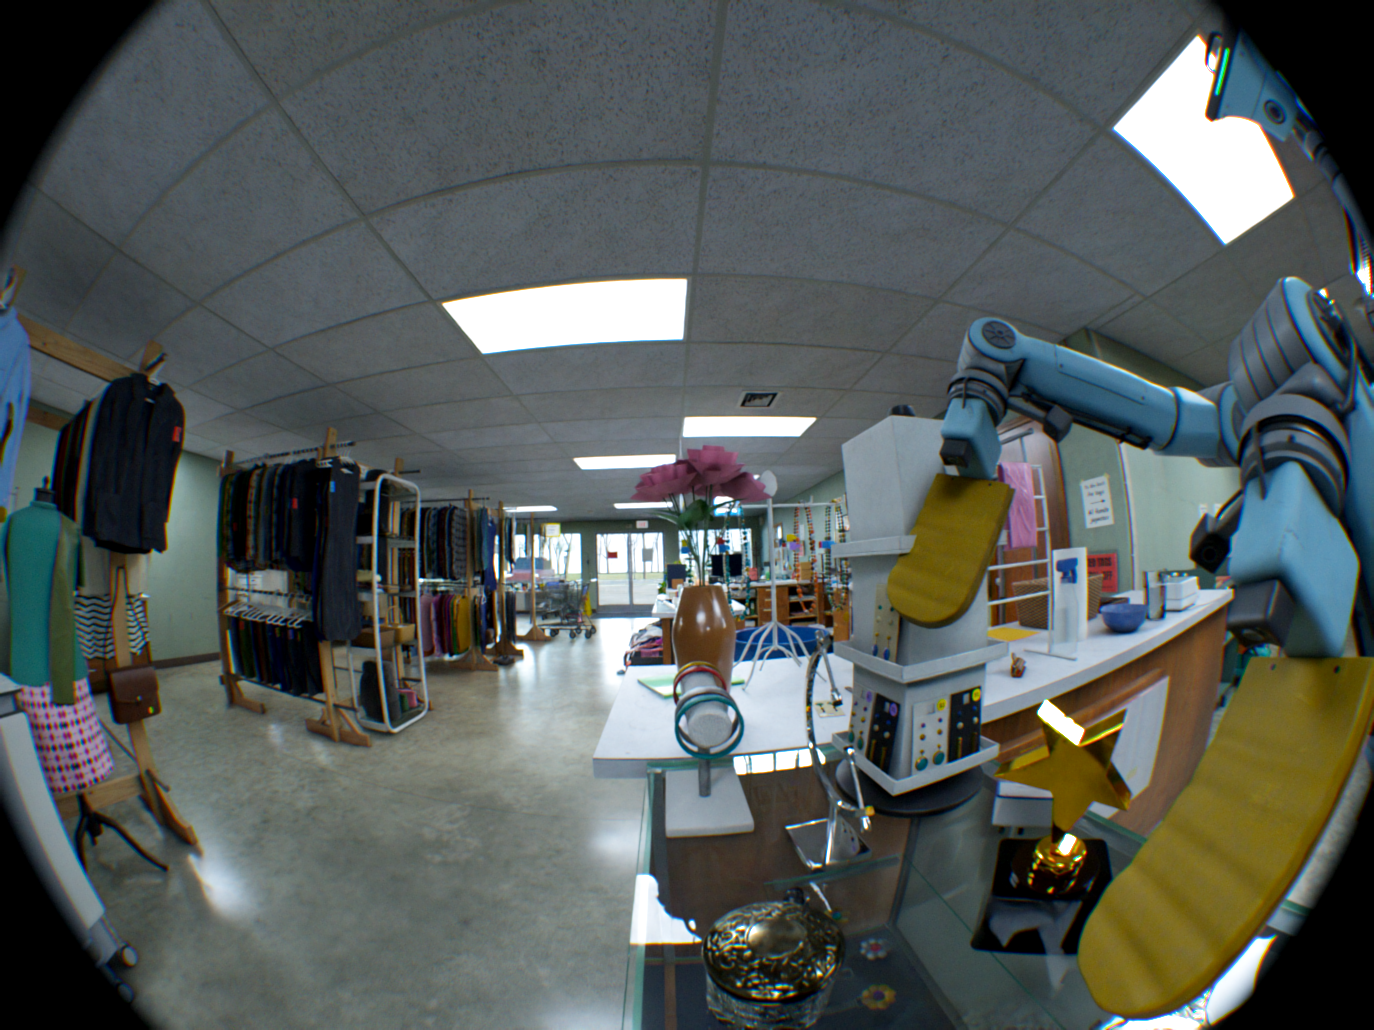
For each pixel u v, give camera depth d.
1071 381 0.303
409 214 1.030
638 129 0.873
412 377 2.276
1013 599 0.824
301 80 0.353
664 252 1.468
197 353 1.232
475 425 3.303
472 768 2.031
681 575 5.209
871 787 0.425
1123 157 0.502
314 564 1.965
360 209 0.922
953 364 2.330
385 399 2.520
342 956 0.478
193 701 1.628
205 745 1.205
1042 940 0.114
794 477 6.125
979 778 0.381
